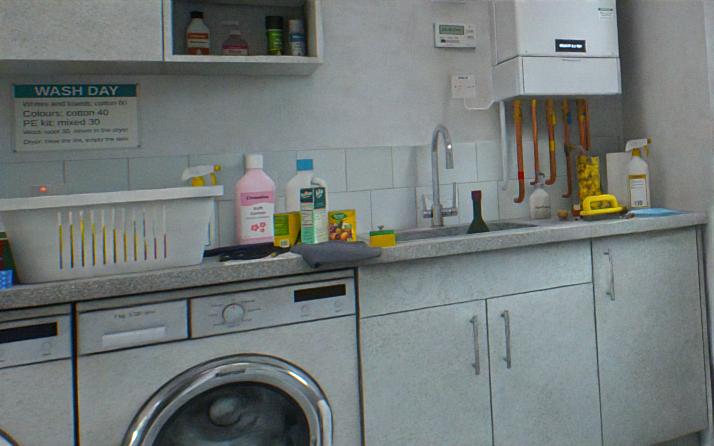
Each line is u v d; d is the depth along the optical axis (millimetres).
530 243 2316
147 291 1804
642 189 2818
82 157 2248
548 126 2956
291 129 2548
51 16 1982
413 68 2775
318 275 2044
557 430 2359
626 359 2503
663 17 2911
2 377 1693
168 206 1897
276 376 1934
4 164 2147
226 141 2446
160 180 2337
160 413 1802
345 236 2266
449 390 2195
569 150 2983
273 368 1936
